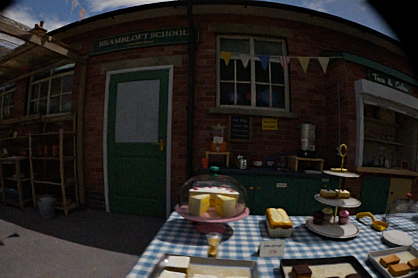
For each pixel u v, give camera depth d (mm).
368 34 1950
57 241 2054
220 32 2570
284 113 2563
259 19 2427
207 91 2712
